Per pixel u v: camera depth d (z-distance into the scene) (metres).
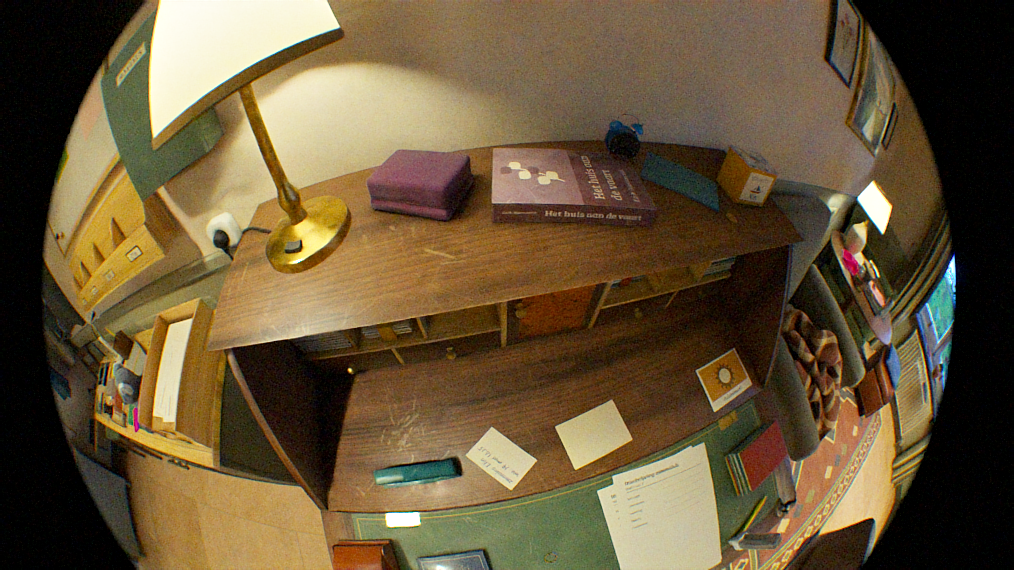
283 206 0.307
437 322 0.546
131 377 0.311
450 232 0.364
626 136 0.419
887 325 0.525
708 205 0.400
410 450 0.484
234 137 0.339
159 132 0.099
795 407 0.550
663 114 0.500
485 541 0.387
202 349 0.462
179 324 0.483
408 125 0.450
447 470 0.438
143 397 0.313
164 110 0.088
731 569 0.623
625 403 0.527
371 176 0.360
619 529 0.384
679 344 0.592
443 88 0.410
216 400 0.465
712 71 0.404
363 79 0.360
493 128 0.490
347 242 0.360
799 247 0.723
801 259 0.789
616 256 0.339
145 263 0.339
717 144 0.570
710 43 0.347
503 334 0.561
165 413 0.334
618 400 0.531
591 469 0.458
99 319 0.371
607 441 0.486
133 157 0.177
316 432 0.474
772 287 0.469
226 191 0.411
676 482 0.421
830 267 1.266
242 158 0.379
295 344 0.468
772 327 0.477
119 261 0.279
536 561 0.361
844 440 0.797
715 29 0.315
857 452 0.672
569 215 0.360
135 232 0.273
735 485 0.382
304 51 0.150
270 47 0.123
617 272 0.325
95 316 0.335
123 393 0.257
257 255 0.357
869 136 0.418
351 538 0.369
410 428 0.508
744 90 0.432
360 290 0.316
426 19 0.306
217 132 0.298
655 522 0.380
